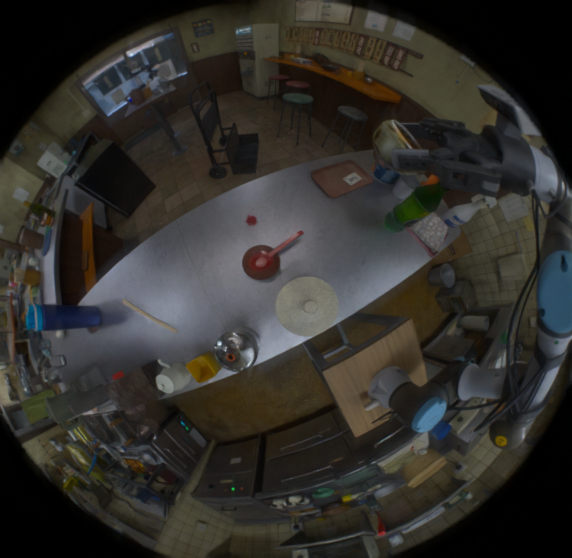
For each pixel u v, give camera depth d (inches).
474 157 2.09
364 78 21.20
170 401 48.18
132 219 55.23
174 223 15.33
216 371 12.48
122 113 38.40
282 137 59.45
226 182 56.48
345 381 15.58
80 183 24.44
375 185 15.96
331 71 23.60
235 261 14.94
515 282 19.95
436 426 17.72
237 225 15.28
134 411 29.30
